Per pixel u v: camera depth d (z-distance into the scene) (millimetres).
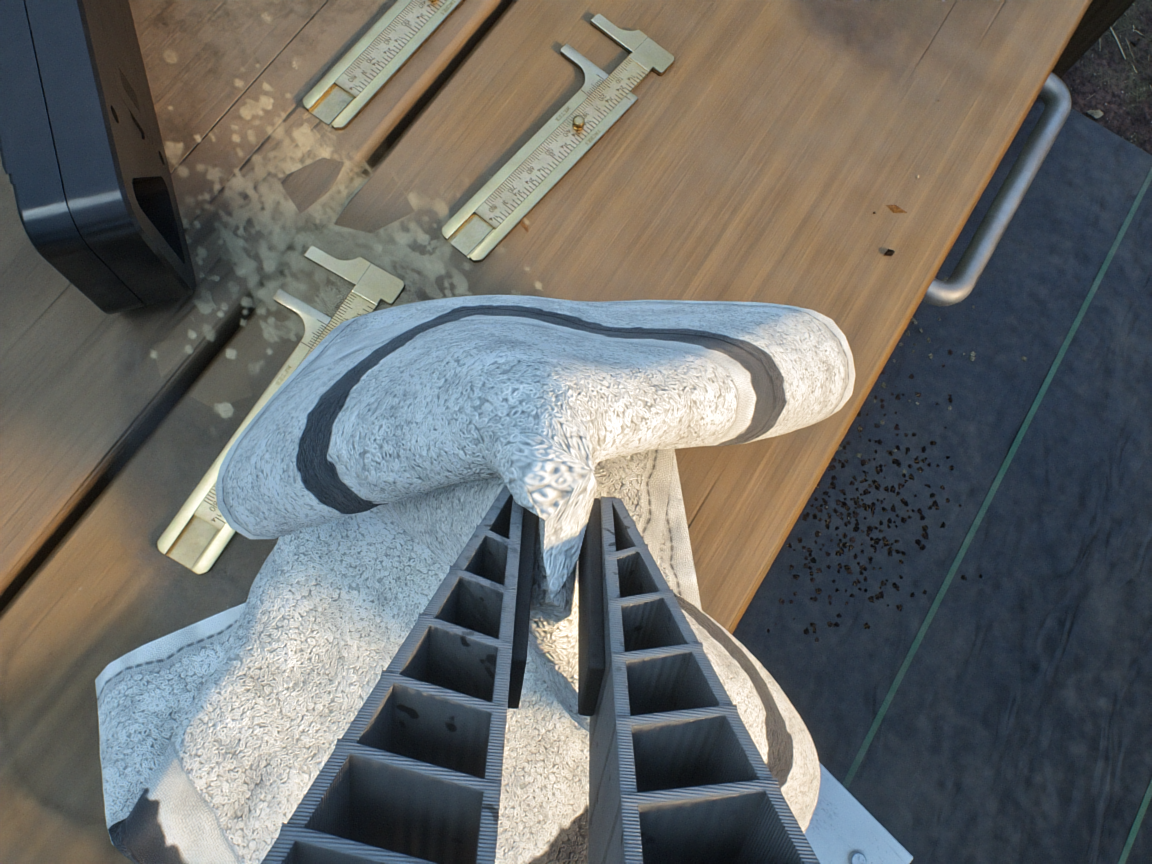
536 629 126
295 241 286
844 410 290
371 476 155
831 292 301
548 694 239
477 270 290
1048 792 1045
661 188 305
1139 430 1183
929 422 1157
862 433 1144
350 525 247
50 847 235
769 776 86
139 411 269
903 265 306
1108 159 1295
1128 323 1225
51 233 222
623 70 313
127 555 256
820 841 994
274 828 219
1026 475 1151
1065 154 1291
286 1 310
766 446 284
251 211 287
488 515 119
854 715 1047
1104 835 1038
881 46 330
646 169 306
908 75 328
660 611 110
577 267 294
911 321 1194
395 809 85
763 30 327
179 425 267
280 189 291
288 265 283
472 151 302
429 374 151
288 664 234
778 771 216
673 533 264
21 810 236
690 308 234
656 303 248
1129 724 1076
